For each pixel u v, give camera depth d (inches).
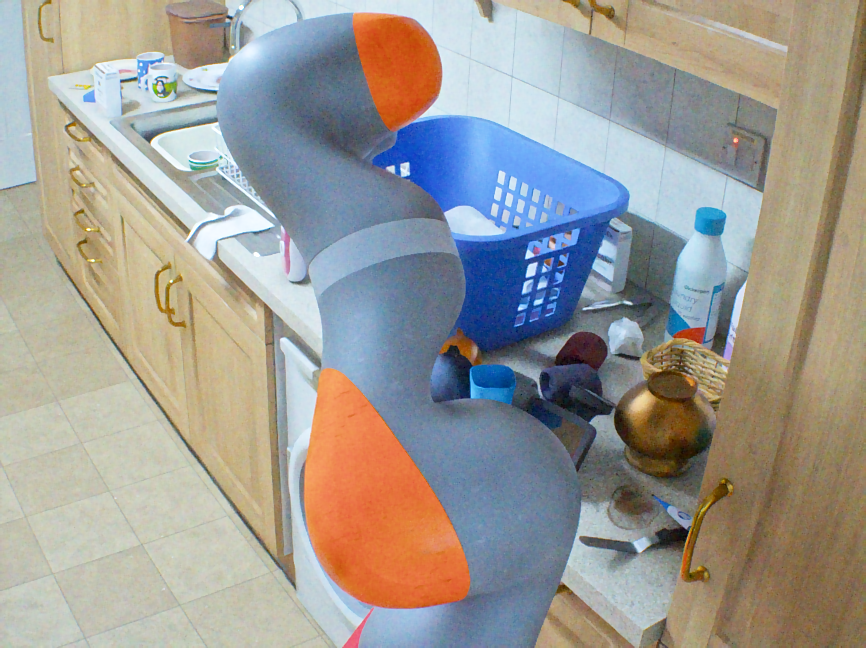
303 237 37.14
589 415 58.45
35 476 110.41
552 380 63.37
